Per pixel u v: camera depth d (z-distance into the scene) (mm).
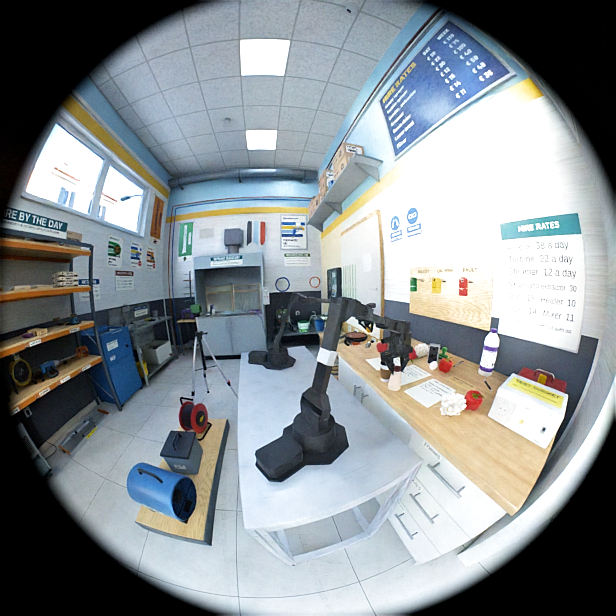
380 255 1753
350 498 257
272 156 3128
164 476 472
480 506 145
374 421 531
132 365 1614
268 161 3301
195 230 3346
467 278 844
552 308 334
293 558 293
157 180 2409
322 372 450
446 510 236
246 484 288
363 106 1448
